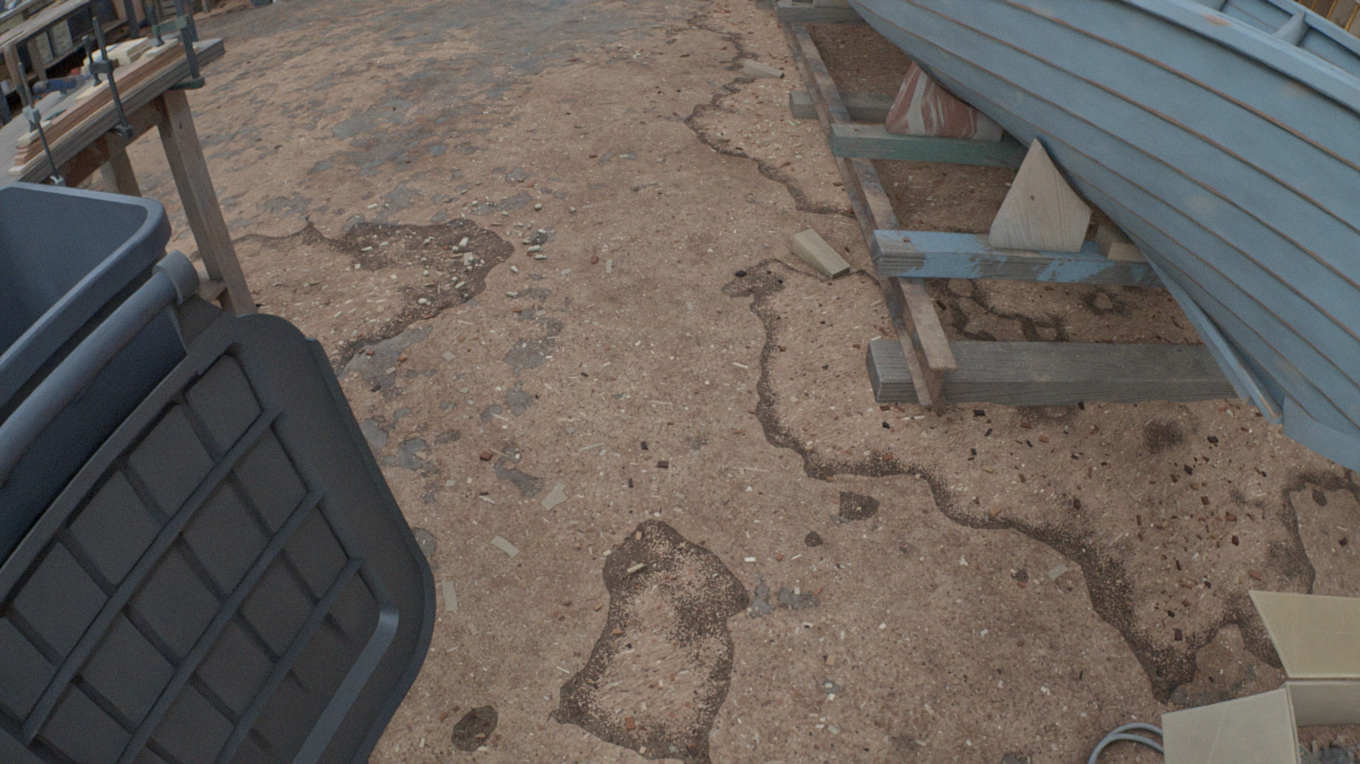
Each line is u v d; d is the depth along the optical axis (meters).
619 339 1.867
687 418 1.678
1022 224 1.649
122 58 1.430
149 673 0.654
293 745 0.897
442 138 2.738
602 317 1.929
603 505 1.509
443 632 1.298
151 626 0.660
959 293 2.011
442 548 1.429
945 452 1.589
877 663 1.257
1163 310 1.968
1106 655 1.235
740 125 2.715
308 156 2.714
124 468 0.623
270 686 0.837
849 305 1.948
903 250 1.680
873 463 1.583
